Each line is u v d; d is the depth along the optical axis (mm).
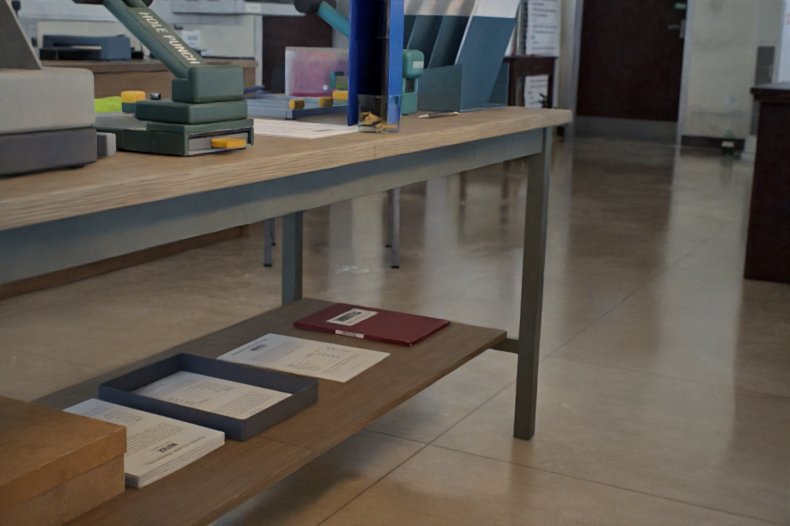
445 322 2458
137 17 1376
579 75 9795
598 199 6120
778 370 3031
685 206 5951
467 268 4235
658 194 6380
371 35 1913
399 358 2210
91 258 1130
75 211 1048
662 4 9333
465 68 2202
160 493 1543
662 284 4051
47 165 1142
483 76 2305
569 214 5580
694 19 9073
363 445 2401
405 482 2211
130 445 1659
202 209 1288
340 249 4534
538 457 2360
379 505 2100
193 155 1327
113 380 1911
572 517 2071
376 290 3836
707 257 4576
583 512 2094
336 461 2308
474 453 2373
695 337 3344
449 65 2275
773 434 2537
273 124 1766
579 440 2466
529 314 2400
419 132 1728
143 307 3520
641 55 9494
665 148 9055
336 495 2140
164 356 2180
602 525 2040
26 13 4166
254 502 2098
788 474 2305
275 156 1353
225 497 1535
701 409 2695
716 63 9046
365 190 1642
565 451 2399
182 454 1633
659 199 6183
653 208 5851
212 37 5264
